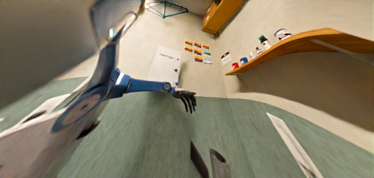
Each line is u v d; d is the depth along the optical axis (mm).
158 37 1133
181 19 1685
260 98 501
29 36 53
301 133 409
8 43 52
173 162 426
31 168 289
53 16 52
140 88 389
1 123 427
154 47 980
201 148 471
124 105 461
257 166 507
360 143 353
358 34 368
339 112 366
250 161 527
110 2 101
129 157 403
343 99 363
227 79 810
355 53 358
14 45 53
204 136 494
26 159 294
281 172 451
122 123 431
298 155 404
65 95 453
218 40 1410
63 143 301
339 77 368
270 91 473
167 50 891
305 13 452
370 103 346
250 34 846
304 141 406
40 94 459
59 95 456
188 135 473
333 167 378
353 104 356
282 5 582
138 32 1060
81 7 61
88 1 64
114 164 393
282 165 447
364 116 349
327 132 378
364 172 354
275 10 638
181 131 470
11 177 286
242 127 556
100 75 303
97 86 305
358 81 354
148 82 437
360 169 356
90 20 77
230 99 656
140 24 1186
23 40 54
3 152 300
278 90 452
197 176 438
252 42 771
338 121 367
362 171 355
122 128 425
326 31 319
